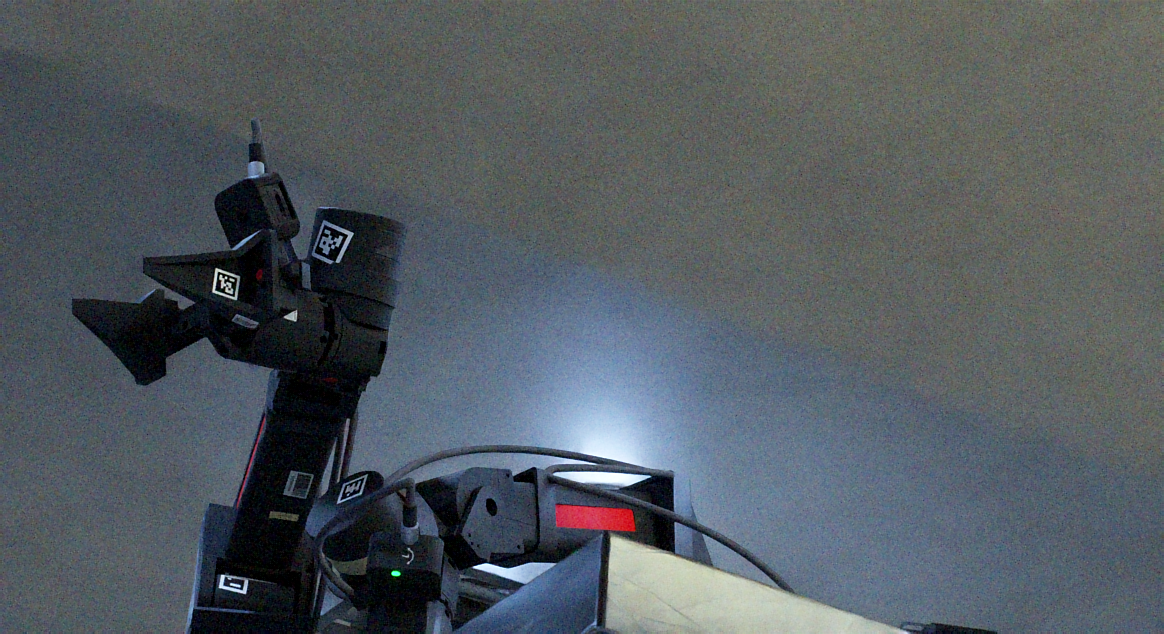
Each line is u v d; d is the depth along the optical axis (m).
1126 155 3.139
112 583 4.777
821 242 3.350
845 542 4.429
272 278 1.632
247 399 4.136
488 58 3.057
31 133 3.528
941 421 4.043
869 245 3.348
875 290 3.442
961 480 4.207
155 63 3.112
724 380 3.980
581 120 3.152
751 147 3.177
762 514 4.361
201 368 4.059
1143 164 3.153
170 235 3.728
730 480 4.263
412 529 1.623
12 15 3.050
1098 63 2.987
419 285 3.800
